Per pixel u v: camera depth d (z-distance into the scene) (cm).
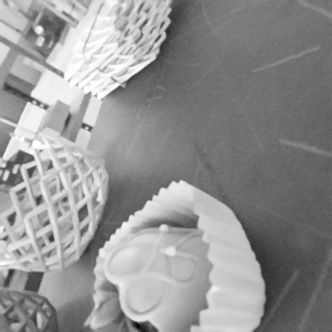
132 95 27.2
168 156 18.1
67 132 156.8
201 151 15.7
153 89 23.9
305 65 12.4
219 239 8.5
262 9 16.4
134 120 24.5
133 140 23.1
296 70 12.7
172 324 8.8
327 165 10.0
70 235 18.8
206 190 14.2
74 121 154.7
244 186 12.4
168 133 19.2
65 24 948.5
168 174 17.3
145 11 25.9
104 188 21.9
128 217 19.1
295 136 11.4
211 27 20.3
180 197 11.2
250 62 15.4
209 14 21.3
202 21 21.7
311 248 9.3
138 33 24.6
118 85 31.7
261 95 13.8
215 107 16.3
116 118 28.2
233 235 9.4
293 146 11.3
